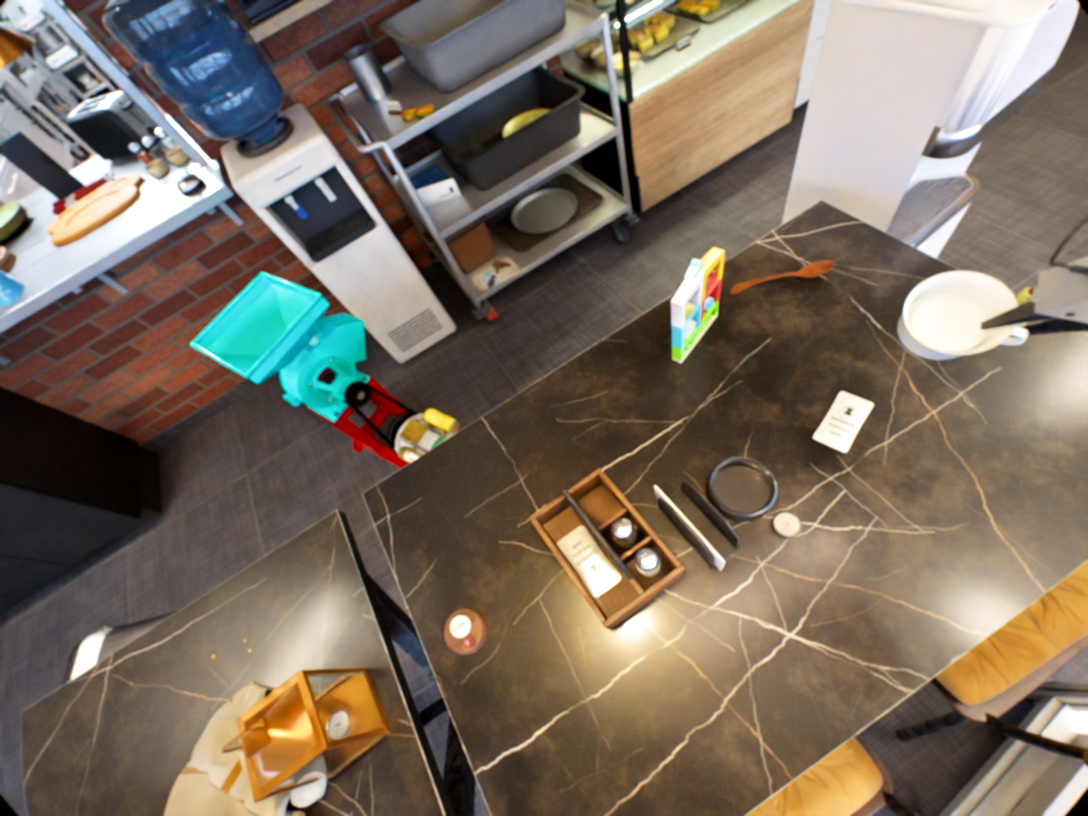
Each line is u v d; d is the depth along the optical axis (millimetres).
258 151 1343
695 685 654
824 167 1095
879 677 607
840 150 1038
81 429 1957
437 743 1341
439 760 1318
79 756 831
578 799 623
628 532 695
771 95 2057
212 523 1960
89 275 1452
